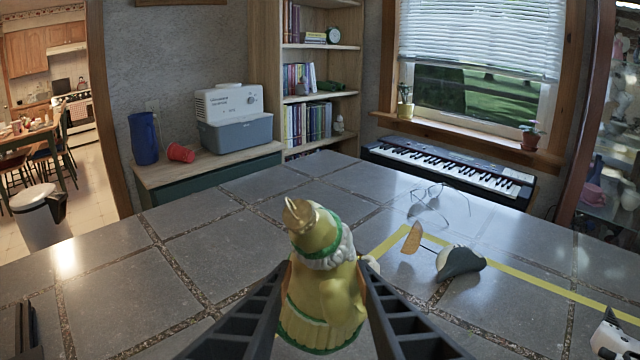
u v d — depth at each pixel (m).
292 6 1.319
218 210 0.739
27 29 2.930
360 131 1.930
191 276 0.509
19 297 0.373
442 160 1.261
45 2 2.802
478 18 1.200
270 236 0.642
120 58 1.042
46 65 3.369
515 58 1.141
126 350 0.339
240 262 0.557
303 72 1.563
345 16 1.676
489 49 1.219
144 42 1.094
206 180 1.157
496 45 1.188
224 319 0.091
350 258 0.148
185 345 0.368
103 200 2.360
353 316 0.150
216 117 1.236
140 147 1.092
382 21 1.547
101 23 0.917
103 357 0.318
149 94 1.194
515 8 1.055
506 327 0.390
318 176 0.946
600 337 0.166
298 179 0.923
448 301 0.459
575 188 0.830
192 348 0.071
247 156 1.250
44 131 1.997
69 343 0.322
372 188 0.870
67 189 2.542
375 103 1.783
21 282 0.408
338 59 1.820
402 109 1.560
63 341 0.322
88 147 3.958
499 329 0.389
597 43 0.645
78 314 0.378
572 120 1.017
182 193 1.094
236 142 1.261
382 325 0.089
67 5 3.255
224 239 0.624
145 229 0.640
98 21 0.905
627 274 0.443
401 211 0.747
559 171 1.108
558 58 1.002
